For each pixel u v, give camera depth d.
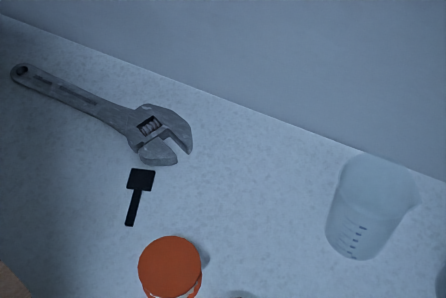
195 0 0.415
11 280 0.250
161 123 0.458
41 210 0.425
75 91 0.487
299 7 0.371
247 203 0.426
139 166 0.449
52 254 0.402
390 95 0.394
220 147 0.460
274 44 0.410
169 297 0.358
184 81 0.505
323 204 0.425
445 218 0.417
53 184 0.439
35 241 0.409
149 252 0.376
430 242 0.405
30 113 0.485
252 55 0.432
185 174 0.443
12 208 0.426
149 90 0.500
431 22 0.332
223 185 0.437
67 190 0.435
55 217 0.421
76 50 0.533
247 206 0.425
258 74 0.446
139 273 0.367
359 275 0.390
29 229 0.415
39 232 0.413
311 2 0.363
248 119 0.478
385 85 0.389
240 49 0.433
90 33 0.519
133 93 0.498
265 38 0.410
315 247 0.403
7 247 0.406
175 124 0.456
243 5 0.395
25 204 0.428
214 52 0.452
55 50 0.533
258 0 0.384
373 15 0.347
